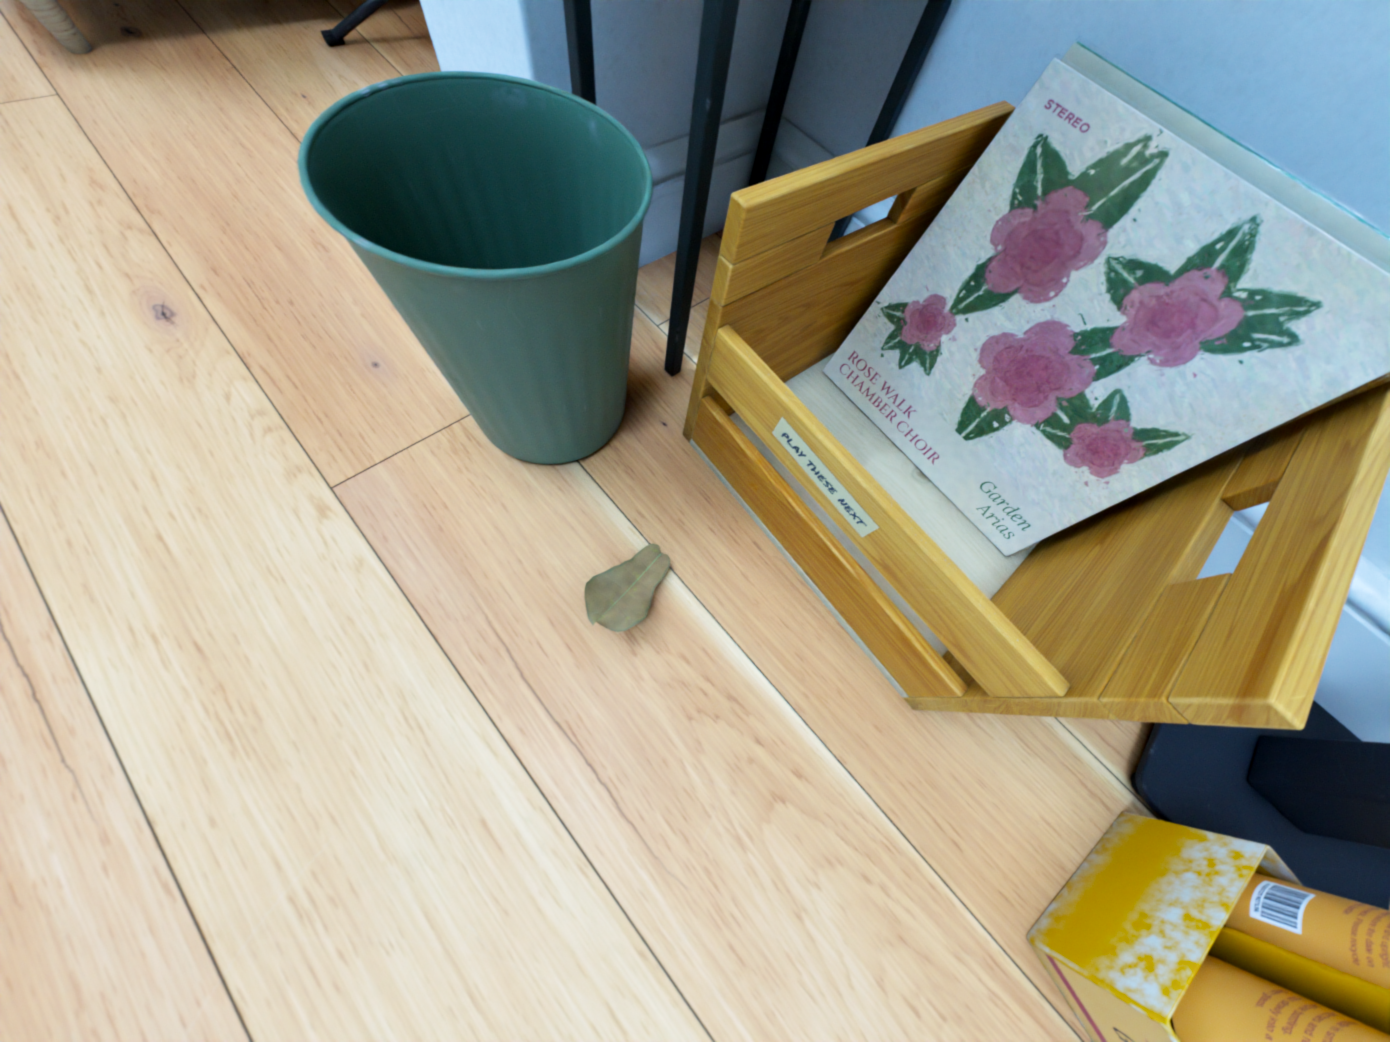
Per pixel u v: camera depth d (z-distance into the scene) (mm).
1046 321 387
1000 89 412
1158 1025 268
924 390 483
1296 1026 236
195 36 648
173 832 300
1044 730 431
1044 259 372
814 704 405
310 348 469
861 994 325
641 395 516
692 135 310
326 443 429
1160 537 339
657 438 495
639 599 401
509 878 319
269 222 529
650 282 595
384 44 720
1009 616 406
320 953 288
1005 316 406
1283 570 230
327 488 411
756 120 568
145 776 309
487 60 402
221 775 316
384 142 293
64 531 362
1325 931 264
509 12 345
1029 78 395
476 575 402
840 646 431
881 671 425
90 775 305
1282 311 298
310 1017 276
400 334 495
